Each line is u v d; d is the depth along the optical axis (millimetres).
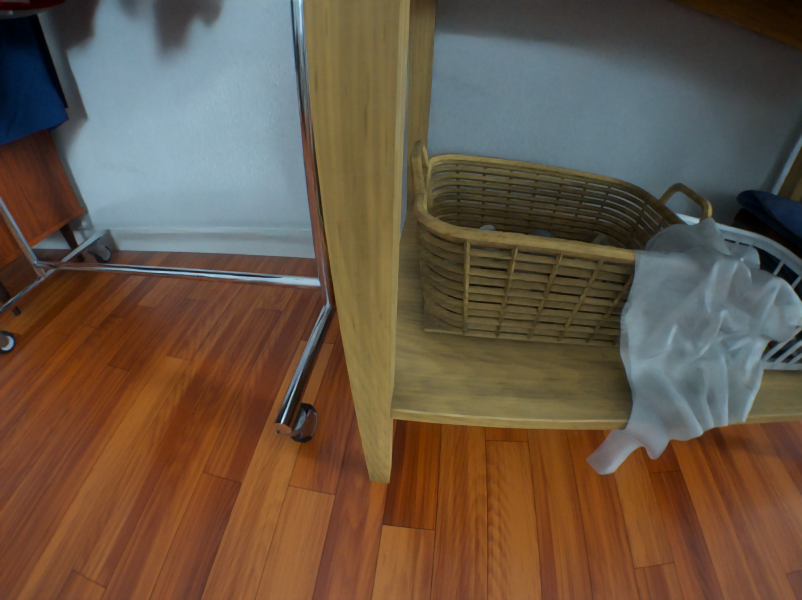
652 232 405
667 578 294
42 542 281
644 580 299
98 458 398
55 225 703
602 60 485
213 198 776
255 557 334
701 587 276
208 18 491
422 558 349
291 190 749
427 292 373
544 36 479
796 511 319
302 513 387
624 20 427
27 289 580
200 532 347
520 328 360
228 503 385
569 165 635
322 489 416
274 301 723
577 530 365
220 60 551
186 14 482
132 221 842
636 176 619
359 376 263
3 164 515
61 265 580
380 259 188
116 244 898
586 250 267
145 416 473
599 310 321
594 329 344
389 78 124
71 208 749
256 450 453
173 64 552
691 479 398
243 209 792
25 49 403
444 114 606
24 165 571
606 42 461
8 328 601
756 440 431
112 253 898
